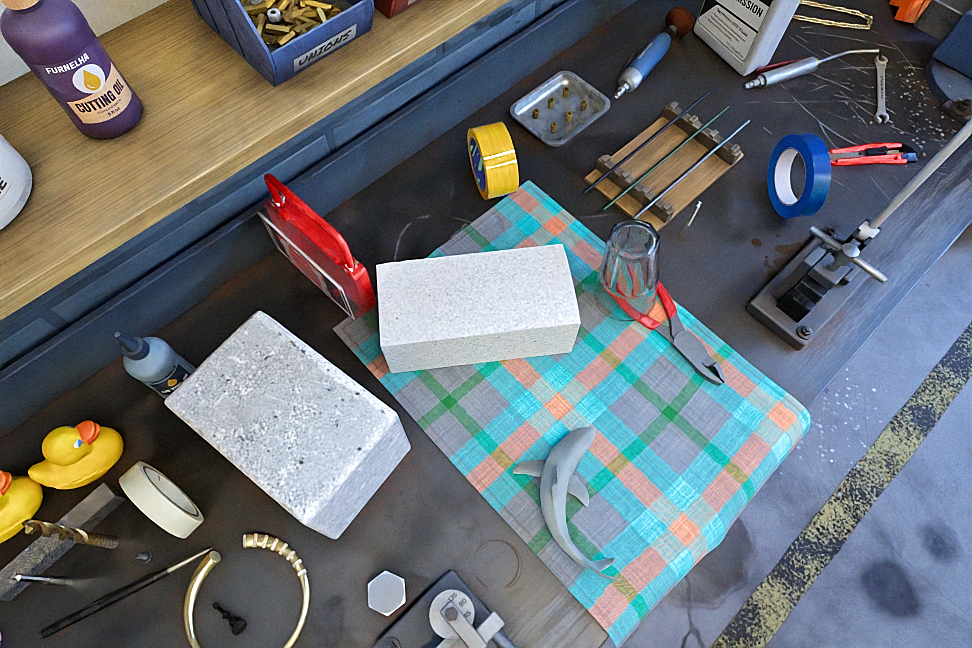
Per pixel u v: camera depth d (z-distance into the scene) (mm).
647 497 730
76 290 715
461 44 898
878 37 1083
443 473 742
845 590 1517
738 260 878
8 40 406
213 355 655
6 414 734
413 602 680
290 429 621
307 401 634
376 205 915
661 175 934
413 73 868
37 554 675
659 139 965
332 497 601
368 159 885
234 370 648
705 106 1007
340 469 603
